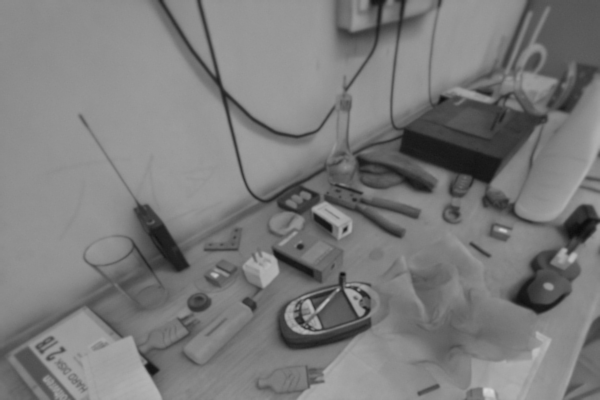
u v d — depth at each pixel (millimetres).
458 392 317
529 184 464
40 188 287
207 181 421
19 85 241
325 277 405
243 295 391
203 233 466
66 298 362
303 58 429
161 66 306
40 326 357
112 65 277
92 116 286
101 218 342
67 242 330
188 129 361
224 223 480
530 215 489
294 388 303
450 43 715
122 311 371
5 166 260
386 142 656
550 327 373
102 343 313
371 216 485
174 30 298
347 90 494
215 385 316
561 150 407
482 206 526
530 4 928
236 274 413
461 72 849
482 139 568
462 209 519
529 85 825
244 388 315
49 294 345
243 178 427
